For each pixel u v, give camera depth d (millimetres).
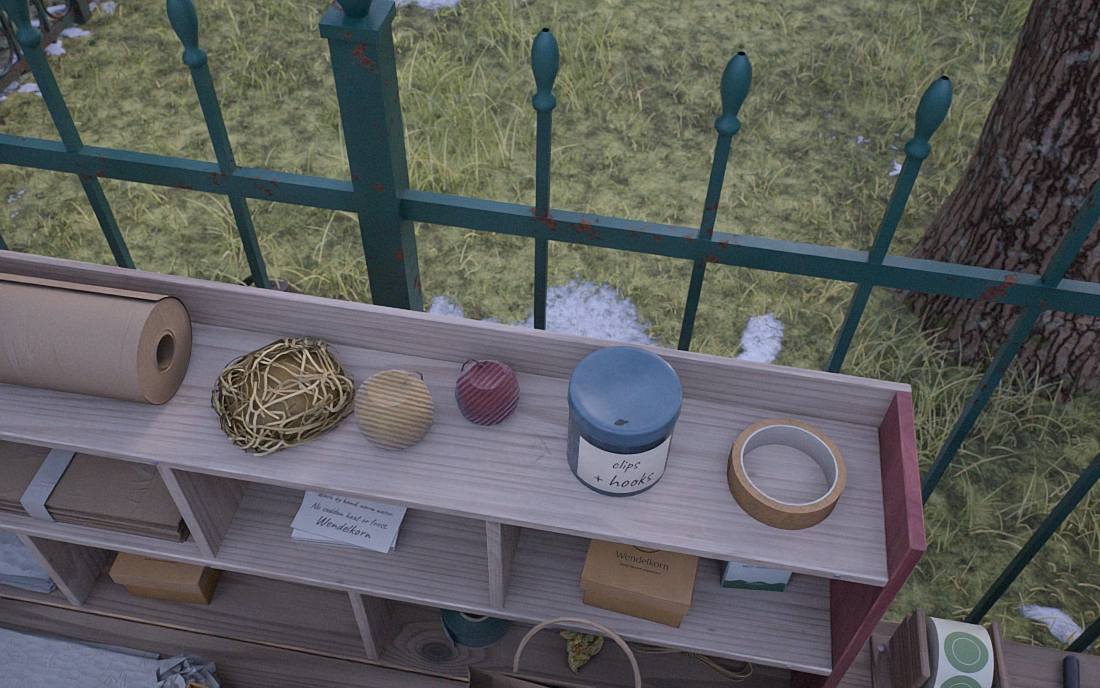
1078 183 2037
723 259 1073
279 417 750
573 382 708
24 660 978
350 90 966
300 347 793
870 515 742
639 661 1016
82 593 1033
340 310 807
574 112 3135
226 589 1056
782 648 847
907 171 947
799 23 3532
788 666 840
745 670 1002
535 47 912
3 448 922
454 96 3044
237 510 922
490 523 750
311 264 2619
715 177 992
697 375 791
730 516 737
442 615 1019
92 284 838
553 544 908
